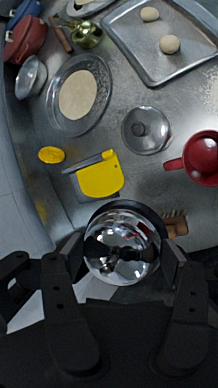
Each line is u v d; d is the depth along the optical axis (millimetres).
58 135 429
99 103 348
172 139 293
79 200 448
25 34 279
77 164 389
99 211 148
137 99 312
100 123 362
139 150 260
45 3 320
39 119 453
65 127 409
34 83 357
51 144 450
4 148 389
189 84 261
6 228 327
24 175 402
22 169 401
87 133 384
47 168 484
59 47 354
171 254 93
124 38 277
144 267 103
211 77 238
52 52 370
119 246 102
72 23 221
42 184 451
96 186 404
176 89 274
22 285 56
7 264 50
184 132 292
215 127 265
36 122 463
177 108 285
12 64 413
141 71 271
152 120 238
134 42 272
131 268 101
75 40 271
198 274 66
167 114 296
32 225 404
